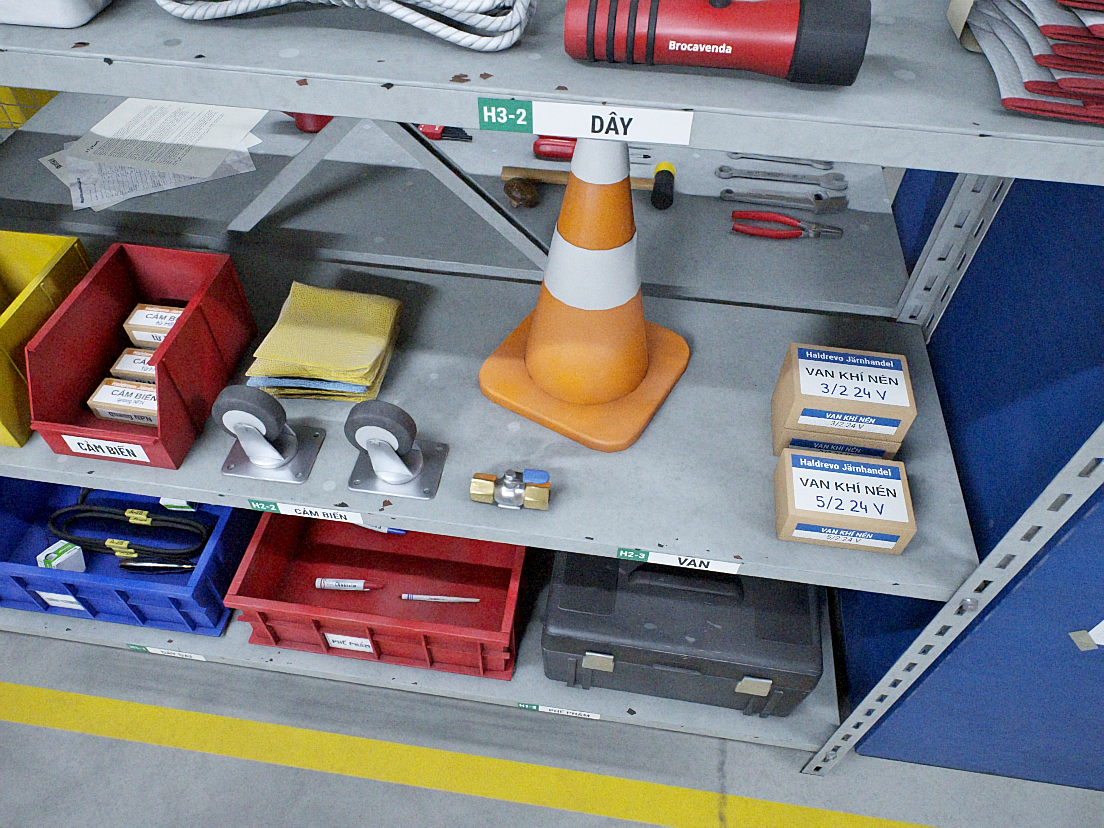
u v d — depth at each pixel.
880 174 1.310
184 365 0.871
